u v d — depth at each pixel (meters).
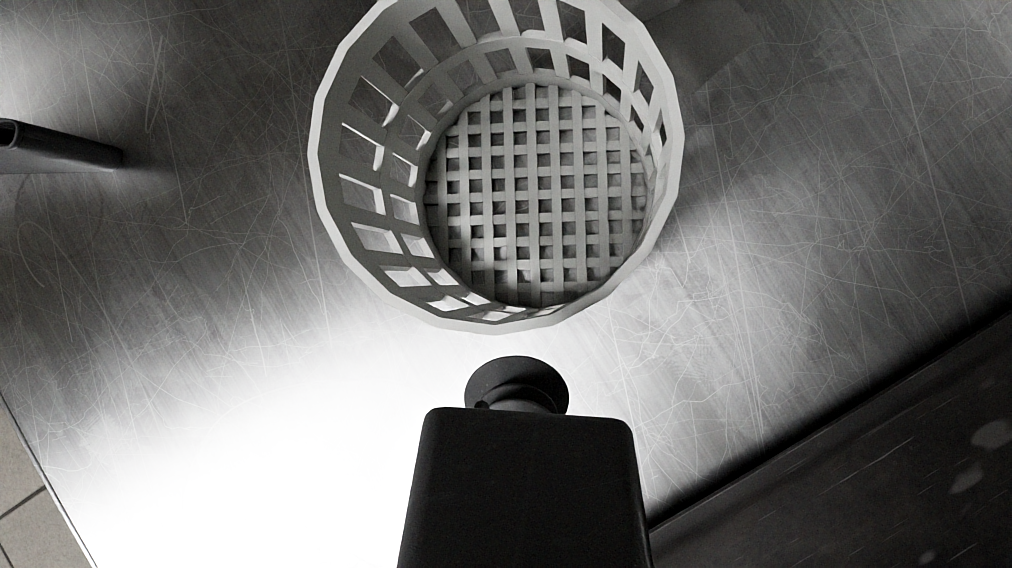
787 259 0.336
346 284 0.359
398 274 0.356
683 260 0.341
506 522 0.099
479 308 0.285
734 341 0.339
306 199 0.361
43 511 1.345
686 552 0.339
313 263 0.361
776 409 0.337
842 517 0.331
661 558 0.338
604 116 0.339
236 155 0.365
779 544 0.334
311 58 0.360
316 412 0.362
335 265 0.360
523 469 0.108
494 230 0.351
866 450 0.329
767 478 0.317
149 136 0.371
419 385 0.356
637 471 0.111
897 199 0.330
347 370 0.360
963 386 0.323
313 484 0.363
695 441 0.341
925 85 0.327
